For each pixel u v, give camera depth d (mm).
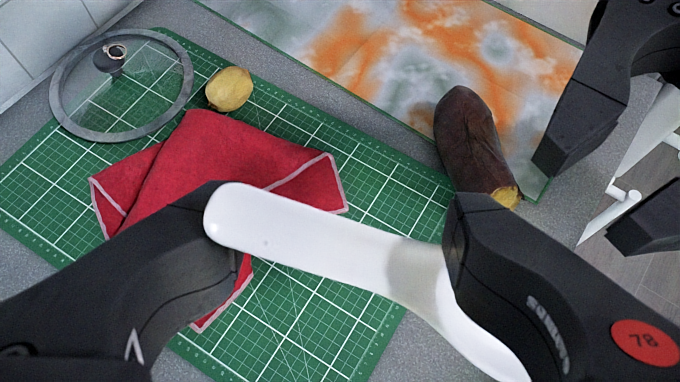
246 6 637
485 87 586
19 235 491
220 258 108
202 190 118
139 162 514
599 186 531
